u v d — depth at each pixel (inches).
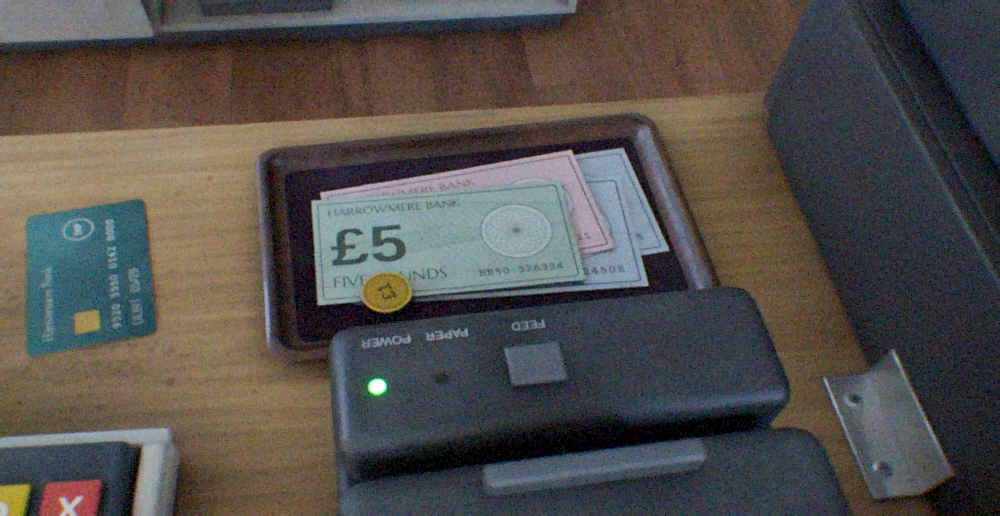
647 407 10.56
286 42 71.95
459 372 10.69
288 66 70.41
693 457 9.59
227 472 14.96
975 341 13.41
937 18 14.92
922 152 14.25
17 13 63.75
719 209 18.54
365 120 19.64
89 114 66.73
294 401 15.73
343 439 10.26
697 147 19.51
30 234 17.55
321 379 15.99
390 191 18.09
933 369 14.50
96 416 15.46
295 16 68.18
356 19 68.59
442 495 9.71
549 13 70.34
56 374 15.89
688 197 18.70
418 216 17.69
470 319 11.16
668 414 10.61
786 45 73.71
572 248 17.34
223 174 18.62
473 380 10.64
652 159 18.81
